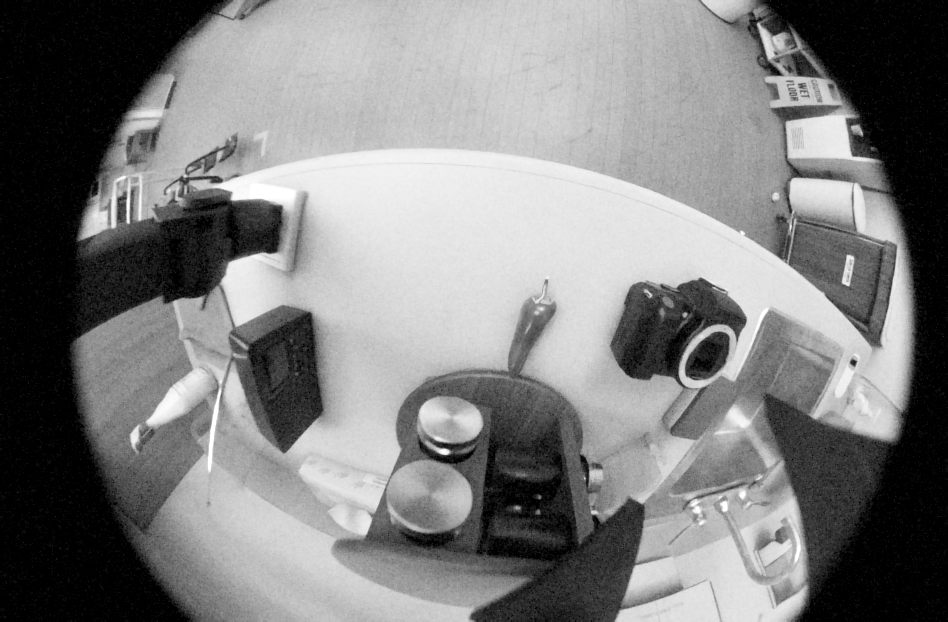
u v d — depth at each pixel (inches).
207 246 4.00
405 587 5.16
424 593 5.35
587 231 7.93
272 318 8.24
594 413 10.85
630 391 10.29
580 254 8.26
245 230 5.88
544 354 9.82
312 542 12.30
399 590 5.87
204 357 12.19
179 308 10.65
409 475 5.35
